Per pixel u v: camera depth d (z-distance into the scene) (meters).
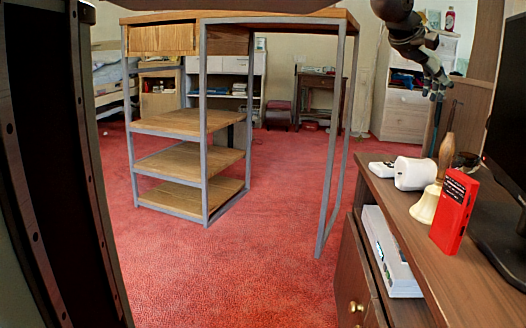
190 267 1.210
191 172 1.482
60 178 0.182
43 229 0.159
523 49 0.464
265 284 1.141
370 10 3.228
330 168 1.153
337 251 1.355
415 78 3.115
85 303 0.206
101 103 2.723
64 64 0.180
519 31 0.480
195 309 0.999
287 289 1.118
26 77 0.139
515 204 0.587
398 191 0.638
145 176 2.060
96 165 0.243
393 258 0.607
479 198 0.614
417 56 0.487
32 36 0.140
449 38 2.795
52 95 0.168
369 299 0.610
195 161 1.629
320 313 1.005
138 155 2.462
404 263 0.587
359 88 3.499
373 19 3.261
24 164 0.141
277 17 1.046
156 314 0.960
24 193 0.136
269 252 1.336
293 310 1.018
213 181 1.874
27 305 0.135
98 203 0.243
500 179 0.534
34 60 0.145
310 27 1.388
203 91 1.256
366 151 2.833
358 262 0.740
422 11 3.157
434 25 3.149
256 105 3.683
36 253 0.144
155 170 1.506
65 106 0.186
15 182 0.128
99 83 2.727
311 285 1.142
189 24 1.180
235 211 1.671
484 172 0.781
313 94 3.641
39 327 0.143
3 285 0.118
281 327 0.944
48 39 0.156
